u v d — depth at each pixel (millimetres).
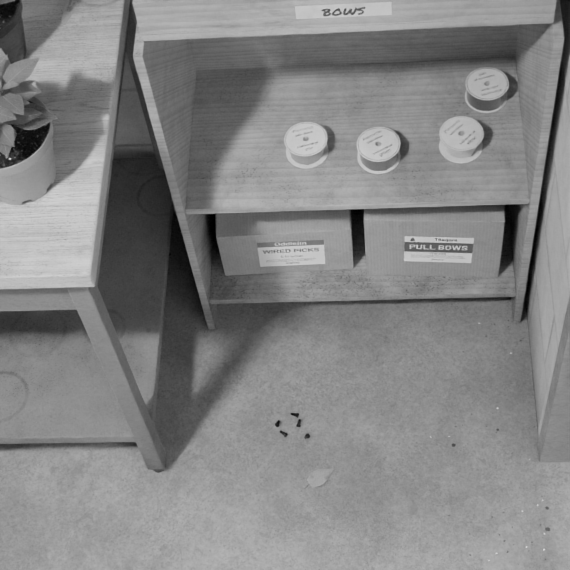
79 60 2224
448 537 2602
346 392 2804
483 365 2809
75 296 2095
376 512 2646
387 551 2598
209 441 2771
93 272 1998
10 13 2143
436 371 2812
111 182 2932
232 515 2672
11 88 1946
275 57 2682
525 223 2548
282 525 2650
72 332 2721
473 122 2523
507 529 2600
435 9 2035
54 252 2005
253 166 2568
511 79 2629
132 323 2719
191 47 2662
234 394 2827
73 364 2677
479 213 2623
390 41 2630
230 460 2741
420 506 2644
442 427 2737
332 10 2043
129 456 2769
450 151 2526
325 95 2652
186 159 2558
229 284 2847
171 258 3042
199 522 2671
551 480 2649
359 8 2037
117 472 2751
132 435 2574
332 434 2752
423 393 2785
